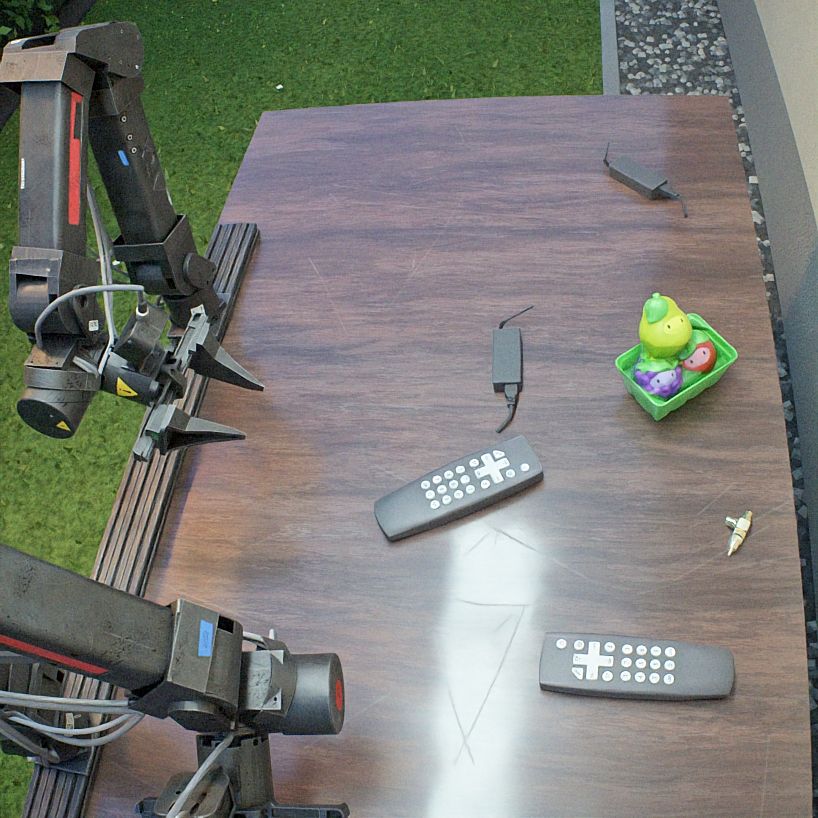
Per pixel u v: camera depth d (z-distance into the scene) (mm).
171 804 541
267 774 622
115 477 1867
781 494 819
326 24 2854
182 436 835
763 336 933
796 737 682
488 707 749
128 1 3307
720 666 712
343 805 619
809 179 1542
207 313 1024
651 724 714
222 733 611
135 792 747
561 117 1213
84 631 497
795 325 1690
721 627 753
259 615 837
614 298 998
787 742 681
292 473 929
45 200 725
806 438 1581
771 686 712
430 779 719
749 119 2162
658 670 719
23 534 1817
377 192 1175
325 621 823
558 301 1009
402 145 1229
